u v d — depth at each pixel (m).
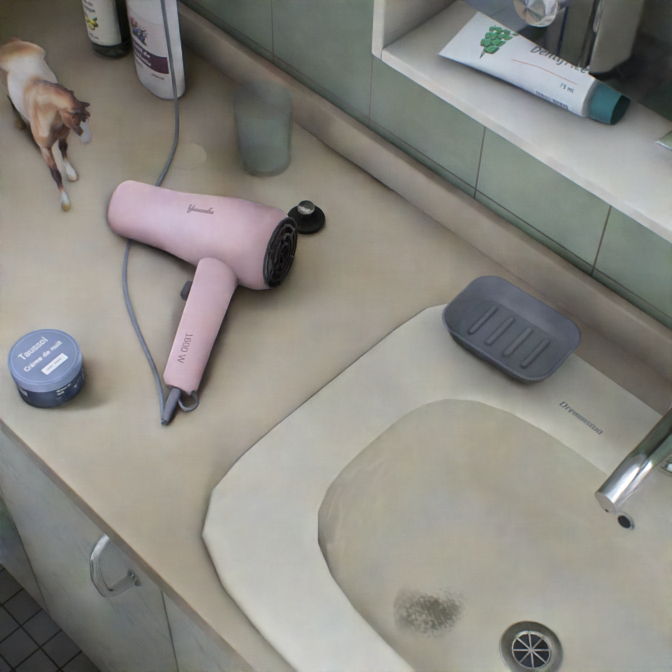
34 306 1.192
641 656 1.102
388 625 1.114
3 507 1.562
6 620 1.883
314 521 1.033
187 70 1.421
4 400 1.121
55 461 1.080
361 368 1.134
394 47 0.977
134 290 1.207
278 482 1.054
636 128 0.921
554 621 1.127
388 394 1.116
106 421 1.108
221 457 1.086
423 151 1.248
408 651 1.099
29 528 1.515
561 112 0.931
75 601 1.572
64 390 1.103
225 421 1.110
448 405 1.125
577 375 1.133
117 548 1.234
